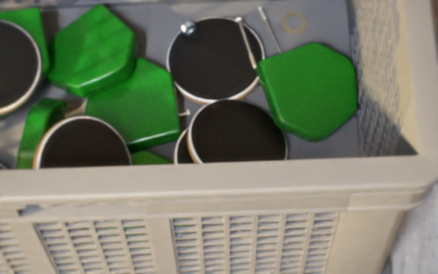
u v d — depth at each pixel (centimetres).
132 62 114.1
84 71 113.5
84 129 106.4
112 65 112.9
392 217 89.7
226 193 79.2
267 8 120.9
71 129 105.6
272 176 79.5
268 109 116.2
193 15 120.6
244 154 111.2
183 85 115.9
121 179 79.5
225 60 117.0
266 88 113.3
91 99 114.5
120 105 113.7
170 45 118.2
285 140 113.4
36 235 90.7
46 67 113.0
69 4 120.4
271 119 114.4
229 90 115.4
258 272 102.8
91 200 79.3
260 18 120.4
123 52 113.6
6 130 115.5
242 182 79.3
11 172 79.7
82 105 116.6
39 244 92.8
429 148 80.2
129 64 113.5
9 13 114.7
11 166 114.0
